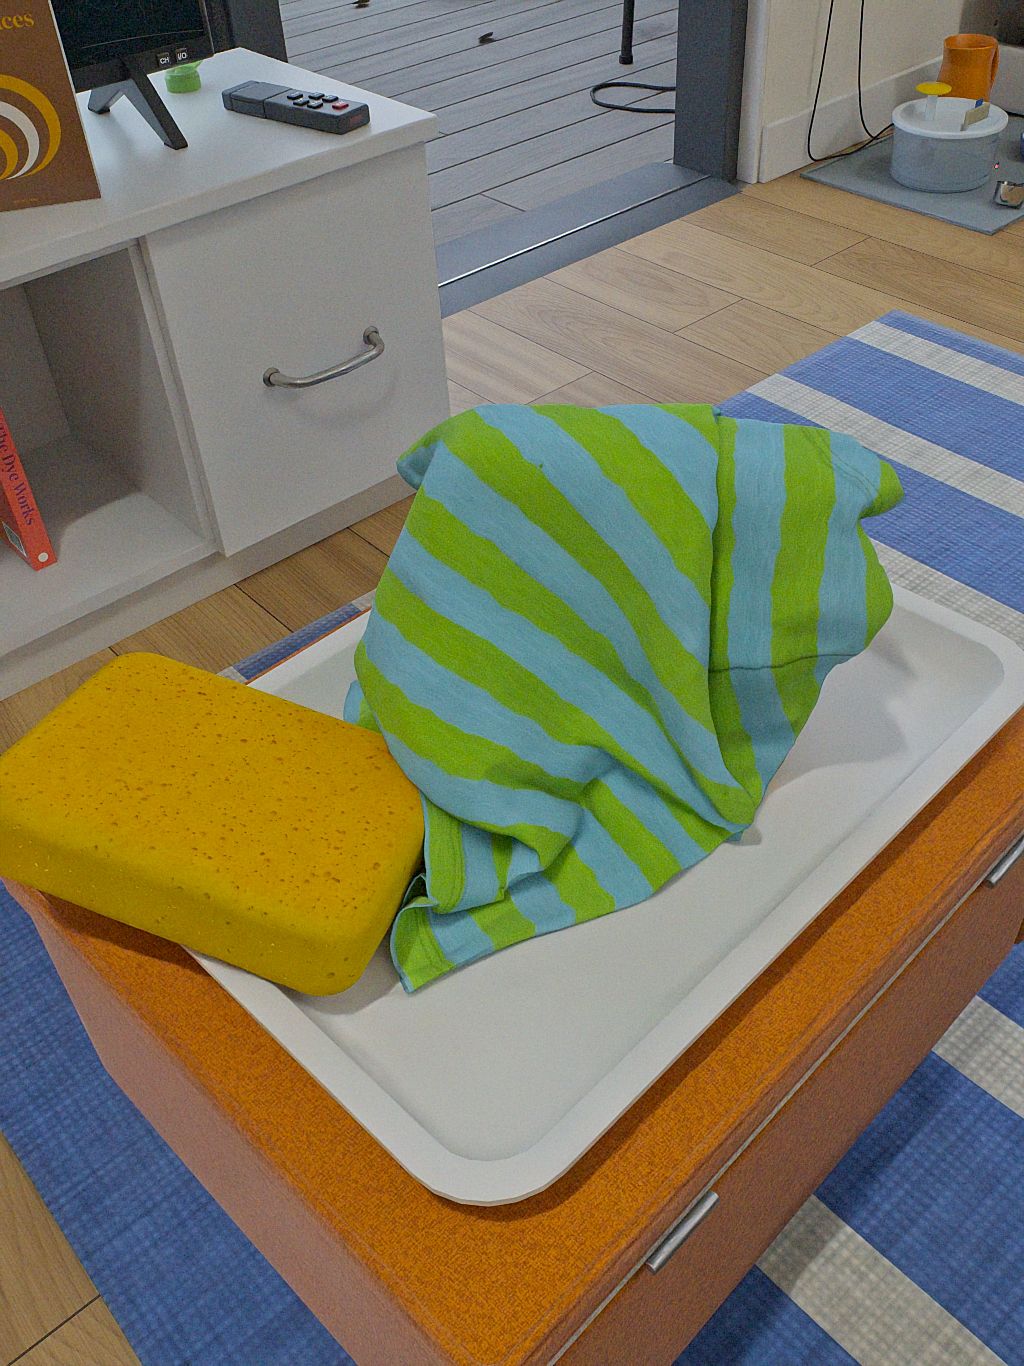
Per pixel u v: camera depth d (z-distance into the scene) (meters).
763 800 0.653
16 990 1.019
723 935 0.590
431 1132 0.510
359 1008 0.568
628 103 2.643
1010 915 0.766
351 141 1.214
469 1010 0.565
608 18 3.140
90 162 1.108
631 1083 0.506
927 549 1.413
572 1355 0.508
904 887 0.613
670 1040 0.520
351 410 1.387
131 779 0.561
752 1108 0.536
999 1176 0.867
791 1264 0.831
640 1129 0.523
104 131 1.272
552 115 2.607
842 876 0.581
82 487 1.463
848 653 0.565
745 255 2.042
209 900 0.526
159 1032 0.570
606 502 0.550
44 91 1.063
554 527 0.569
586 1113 0.497
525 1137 0.517
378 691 0.598
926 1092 0.919
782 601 0.555
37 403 1.510
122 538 1.380
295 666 0.710
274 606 1.402
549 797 0.615
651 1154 0.515
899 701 0.705
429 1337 0.472
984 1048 0.943
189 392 1.239
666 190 2.244
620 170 2.354
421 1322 0.471
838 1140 0.695
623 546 0.554
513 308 1.937
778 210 2.175
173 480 1.350
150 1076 0.664
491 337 1.868
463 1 3.332
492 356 1.822
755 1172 0.586
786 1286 0.821
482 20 3.183
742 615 0.569
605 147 2.450
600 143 2.468
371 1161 0.518
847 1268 0.827
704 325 1.863
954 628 0.711
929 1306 0.804
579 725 0.610
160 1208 0.877
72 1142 0.917
